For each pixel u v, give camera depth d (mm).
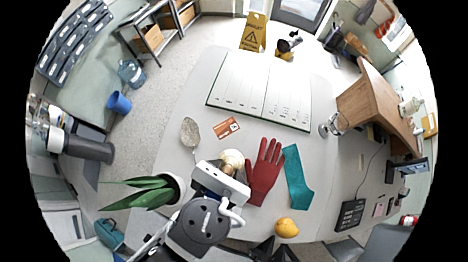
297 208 370
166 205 303
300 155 424
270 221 364
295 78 498
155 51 1281
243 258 366
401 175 329
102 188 1016
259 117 459
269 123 455
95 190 987
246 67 508
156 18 1211
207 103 464
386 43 644
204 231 105
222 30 1659
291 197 373
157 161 419
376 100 216
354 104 350
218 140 440
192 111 468
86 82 672
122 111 1184
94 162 1097
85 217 805
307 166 413
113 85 1102
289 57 1380
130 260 108
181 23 1427
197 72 517
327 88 505
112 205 133
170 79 1395
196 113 466
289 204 379
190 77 510
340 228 301
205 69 521
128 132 1222
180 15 1297
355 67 1576
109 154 1083
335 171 402
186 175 408
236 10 1657
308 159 419
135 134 1215
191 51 1522
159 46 1306
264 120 458
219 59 536
